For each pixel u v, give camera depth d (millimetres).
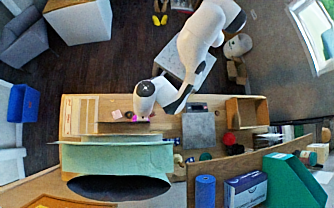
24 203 314
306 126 966
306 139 505
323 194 173
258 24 1583
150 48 1928
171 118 858
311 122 580
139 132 513
